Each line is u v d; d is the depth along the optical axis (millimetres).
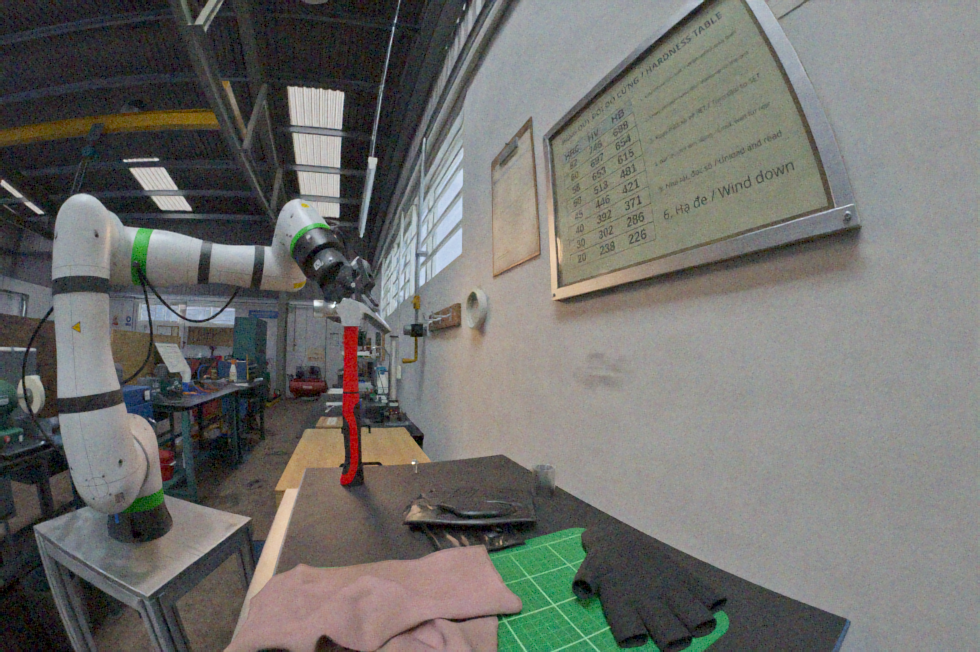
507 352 766
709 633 162
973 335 79
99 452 293
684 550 298
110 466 303
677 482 328
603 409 463
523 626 213
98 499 275
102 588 266
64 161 3714
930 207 104
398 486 539
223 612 934
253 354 5350
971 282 80
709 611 185
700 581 216
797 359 219
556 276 569
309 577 251
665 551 274
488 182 909
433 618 203
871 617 96
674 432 343
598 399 475
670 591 215
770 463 229
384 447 1075
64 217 275
